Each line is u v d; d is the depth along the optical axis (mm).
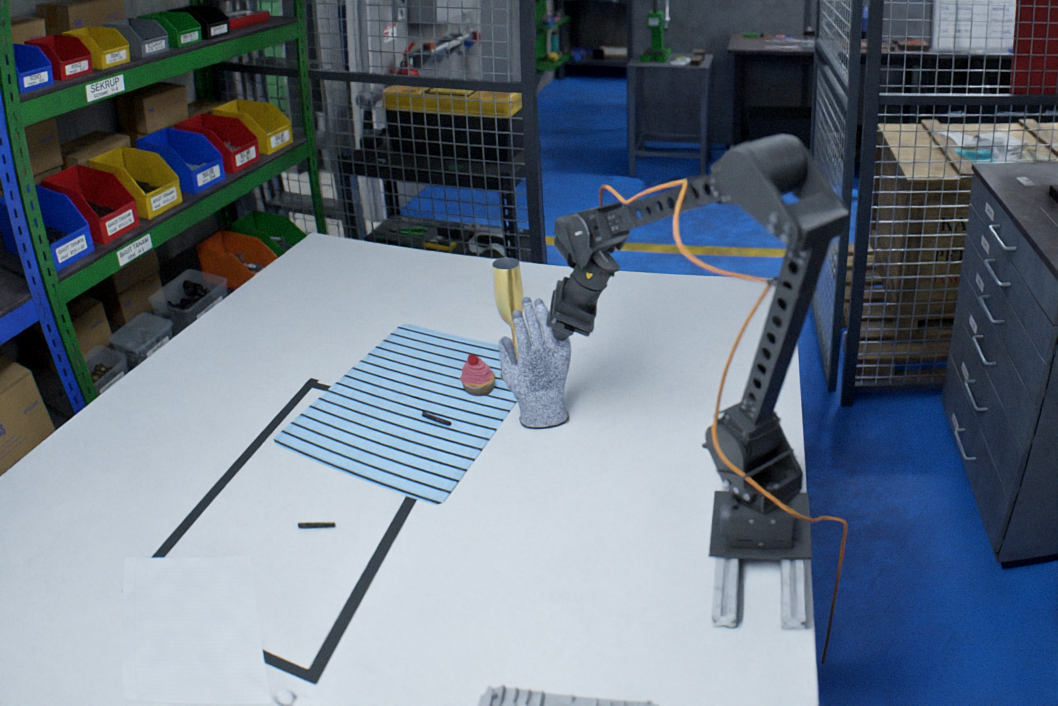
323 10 2335
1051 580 1451
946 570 1550
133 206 1362
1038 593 1412
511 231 2359
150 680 385
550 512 918
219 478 813
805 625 722
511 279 1226
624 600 757
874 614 1414
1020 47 2219
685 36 5053
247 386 1072
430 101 2421
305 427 1000
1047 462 1453
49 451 688
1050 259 1482
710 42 5054
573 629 695
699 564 836
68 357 1019
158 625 480
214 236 1944
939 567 1565
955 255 2560
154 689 374
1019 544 1489
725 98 5096
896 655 1268
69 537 541
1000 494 1544
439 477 953
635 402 1227
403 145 2460
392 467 954
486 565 787
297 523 776
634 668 640
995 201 1900
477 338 1392
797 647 684
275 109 2127
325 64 2349
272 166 1975
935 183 2509
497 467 1006
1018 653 1218
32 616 357
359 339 1316
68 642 360
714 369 1349
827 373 2478
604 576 799
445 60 4580
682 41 5058
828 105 2863
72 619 402
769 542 832
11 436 806
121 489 694
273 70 2268
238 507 766
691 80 5087
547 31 7006
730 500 861
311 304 1416
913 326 2576
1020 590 1435
